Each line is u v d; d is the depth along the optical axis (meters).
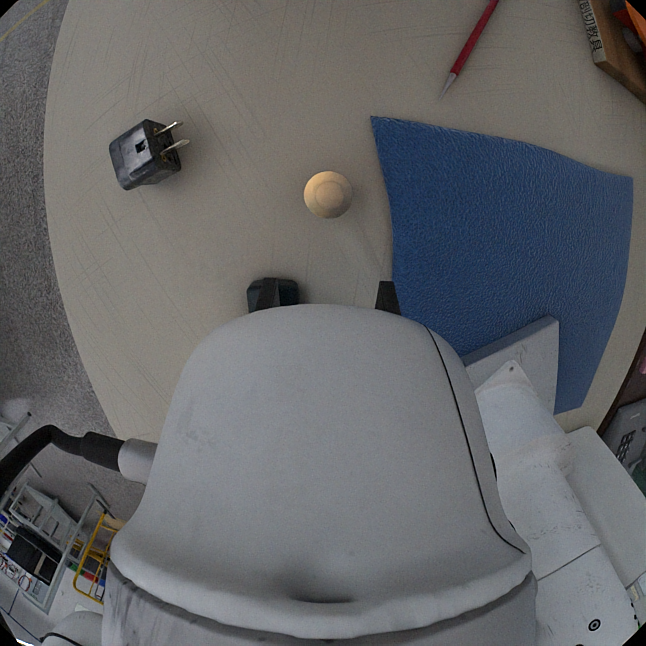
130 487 1.662
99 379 0.266
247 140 0.176
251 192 0.193
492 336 0.237
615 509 0.173
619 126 0.139
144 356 0.251
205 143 0.175
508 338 0.230
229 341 0.056
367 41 0.142
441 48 0.140
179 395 0.053
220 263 0.215
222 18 0.128
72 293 0.222
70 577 2.822
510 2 0.103
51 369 1.207
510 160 0.171
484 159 0.173
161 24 0.123
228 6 0.123
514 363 0.222
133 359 0.253
